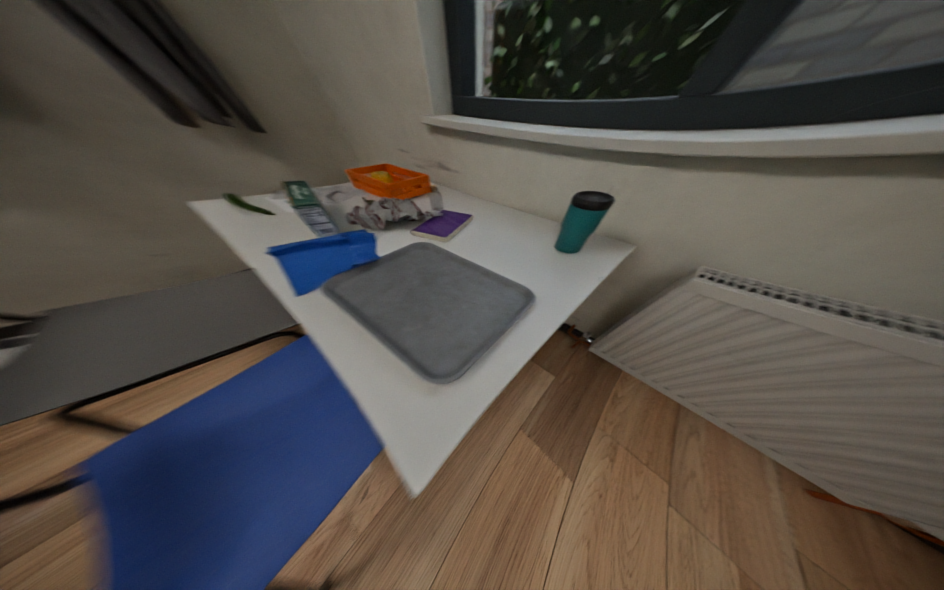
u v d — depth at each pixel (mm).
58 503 771
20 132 868
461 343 353
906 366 435
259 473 446
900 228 406
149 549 407
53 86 856
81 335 667
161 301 746
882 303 465
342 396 523
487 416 845
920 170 374
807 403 560
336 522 688
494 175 774
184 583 383
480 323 384
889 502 623
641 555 669
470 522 681
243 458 462
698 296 525
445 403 290
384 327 375
